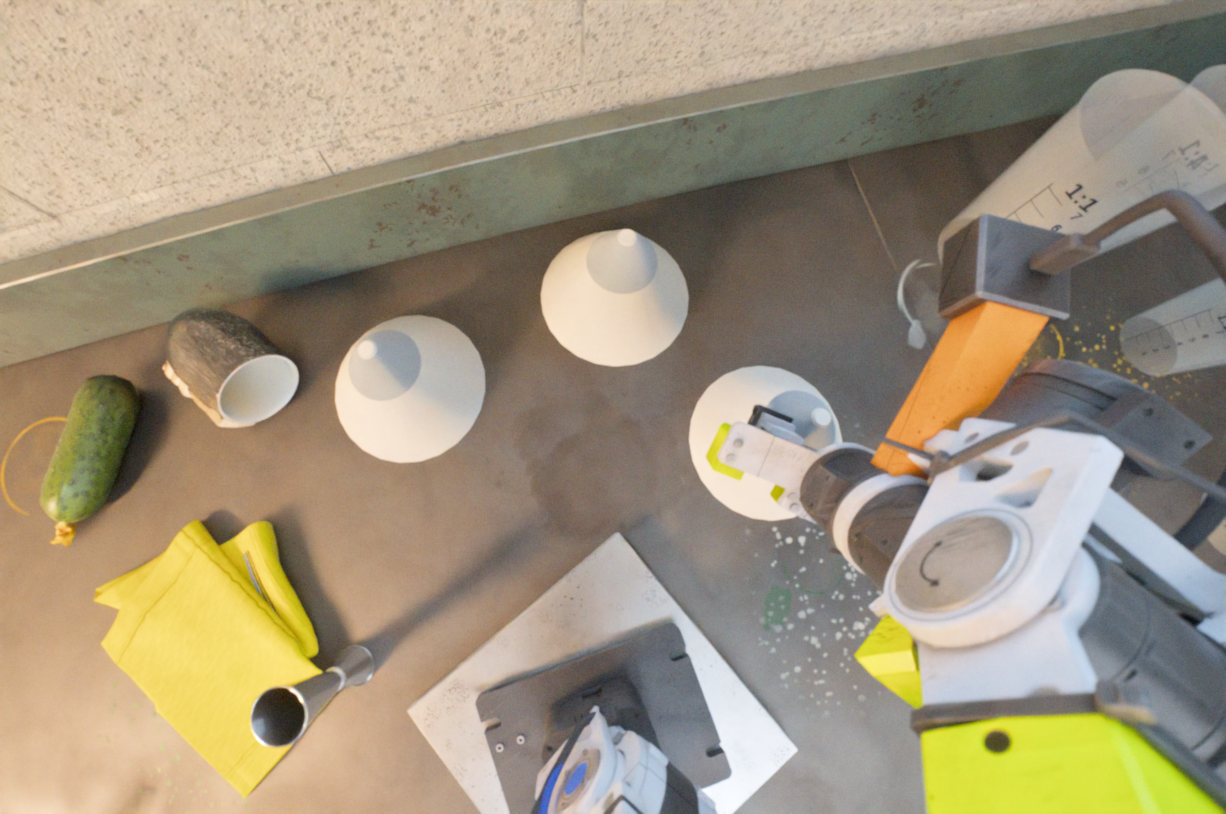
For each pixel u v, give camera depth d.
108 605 0.389
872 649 0.166
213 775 0.364
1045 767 0.080
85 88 0.261
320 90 0.303
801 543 0.397
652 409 0.420
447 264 0.448
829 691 0.374
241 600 0.368
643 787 0.207
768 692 0.374
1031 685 0.095
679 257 0.448
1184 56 0.431
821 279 0.443
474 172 0.365
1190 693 0.095
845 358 0.428
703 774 0.339
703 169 0.431
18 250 0.352
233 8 0.245
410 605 0.389
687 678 0.352
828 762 0.364
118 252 0.343
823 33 0.357
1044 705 0.087
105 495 0.392
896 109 0.412
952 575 0.121
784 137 0.414
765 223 0.455
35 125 0.271
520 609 0.388
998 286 0.176
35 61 0.241
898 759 0.363
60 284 0.354
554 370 0.427
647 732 0.293
